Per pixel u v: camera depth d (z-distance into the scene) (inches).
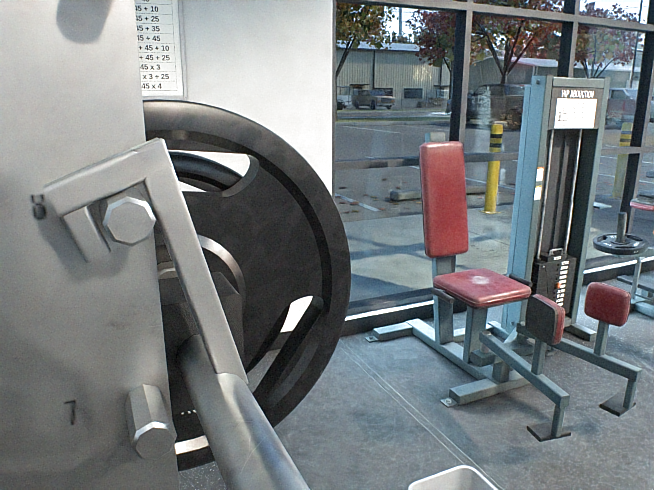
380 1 108.83
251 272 18.08
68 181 9.35
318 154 109.88
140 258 11.46
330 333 19.82
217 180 18.05
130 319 11.71
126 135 10.69
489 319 133.29
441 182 108.63
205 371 11.83
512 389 101.32
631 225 162.85
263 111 102.64
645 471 78.04
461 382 104.00
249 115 101.70
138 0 88.10
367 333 125.66
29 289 10.66
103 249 9.91
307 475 78.37
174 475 13.20
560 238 122.93
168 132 15.59
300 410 94.85
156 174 9.97
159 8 89.80
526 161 109.94
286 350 20.21
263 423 10.04
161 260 16.47
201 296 10.99
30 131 9.94
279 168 17.28
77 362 11.45
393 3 110.18
